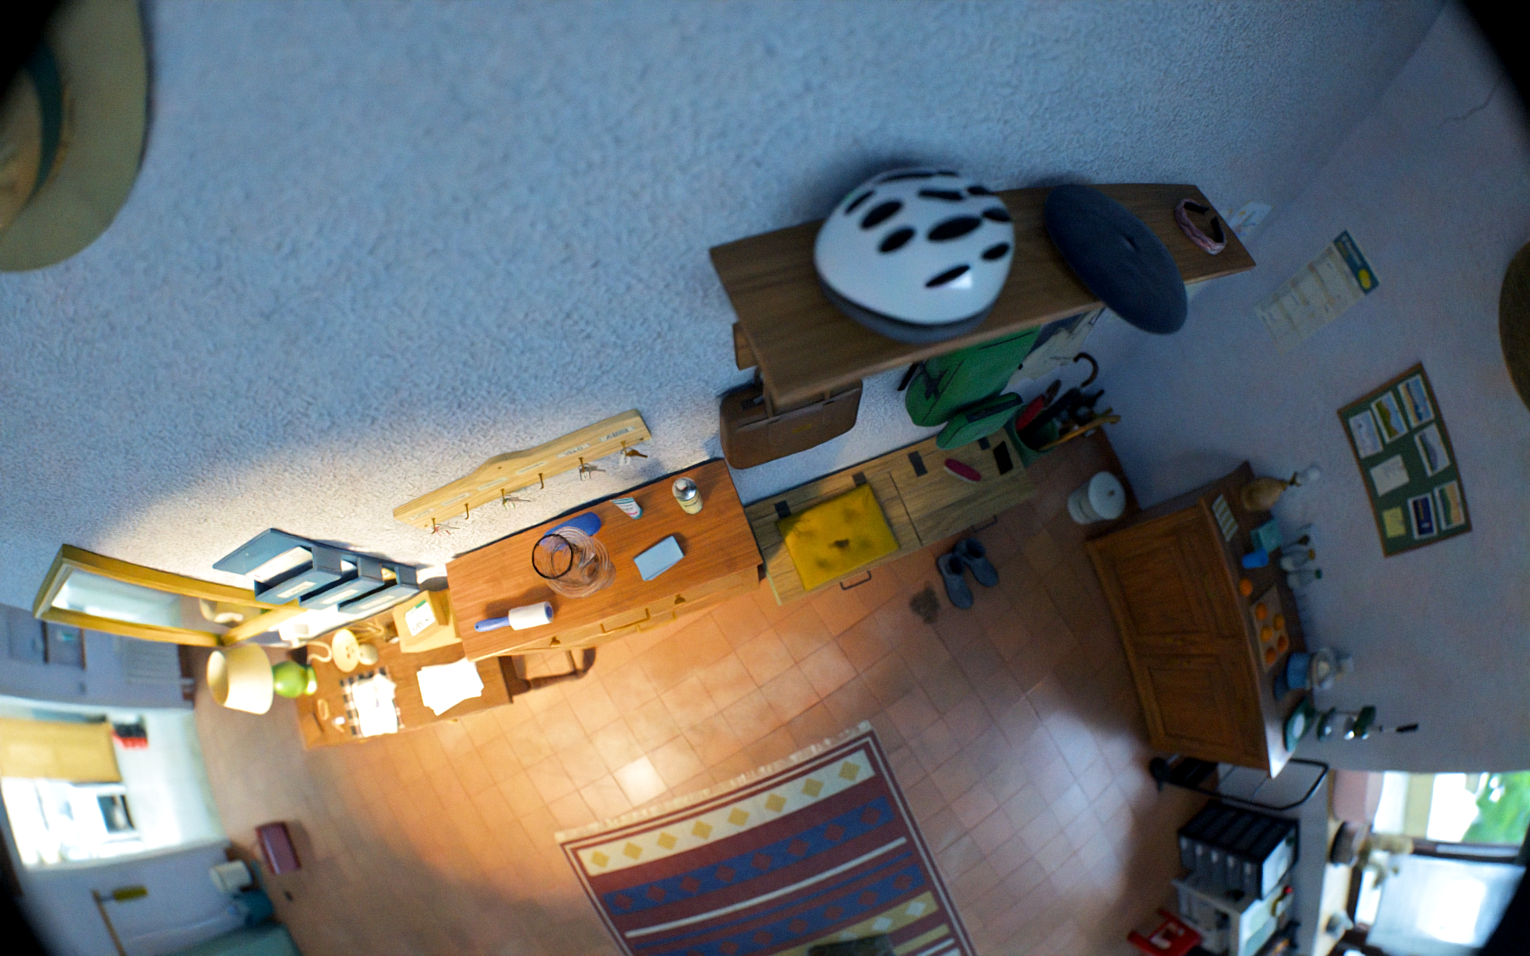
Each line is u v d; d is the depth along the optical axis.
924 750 1.942
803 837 1.831
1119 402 2.101
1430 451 0.509
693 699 2.022
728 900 1.734
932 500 1.787
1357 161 0.459
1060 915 1.615
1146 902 1.565
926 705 2.002
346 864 1.634
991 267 0.442
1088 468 2.315
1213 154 0.566
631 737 1.969
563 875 1.750
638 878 1.761
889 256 0.420
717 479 1.212
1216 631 1.369
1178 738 1.631
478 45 0.227
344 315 0.390
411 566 1.106
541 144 0.341
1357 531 0.879
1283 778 1.203
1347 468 0.899
